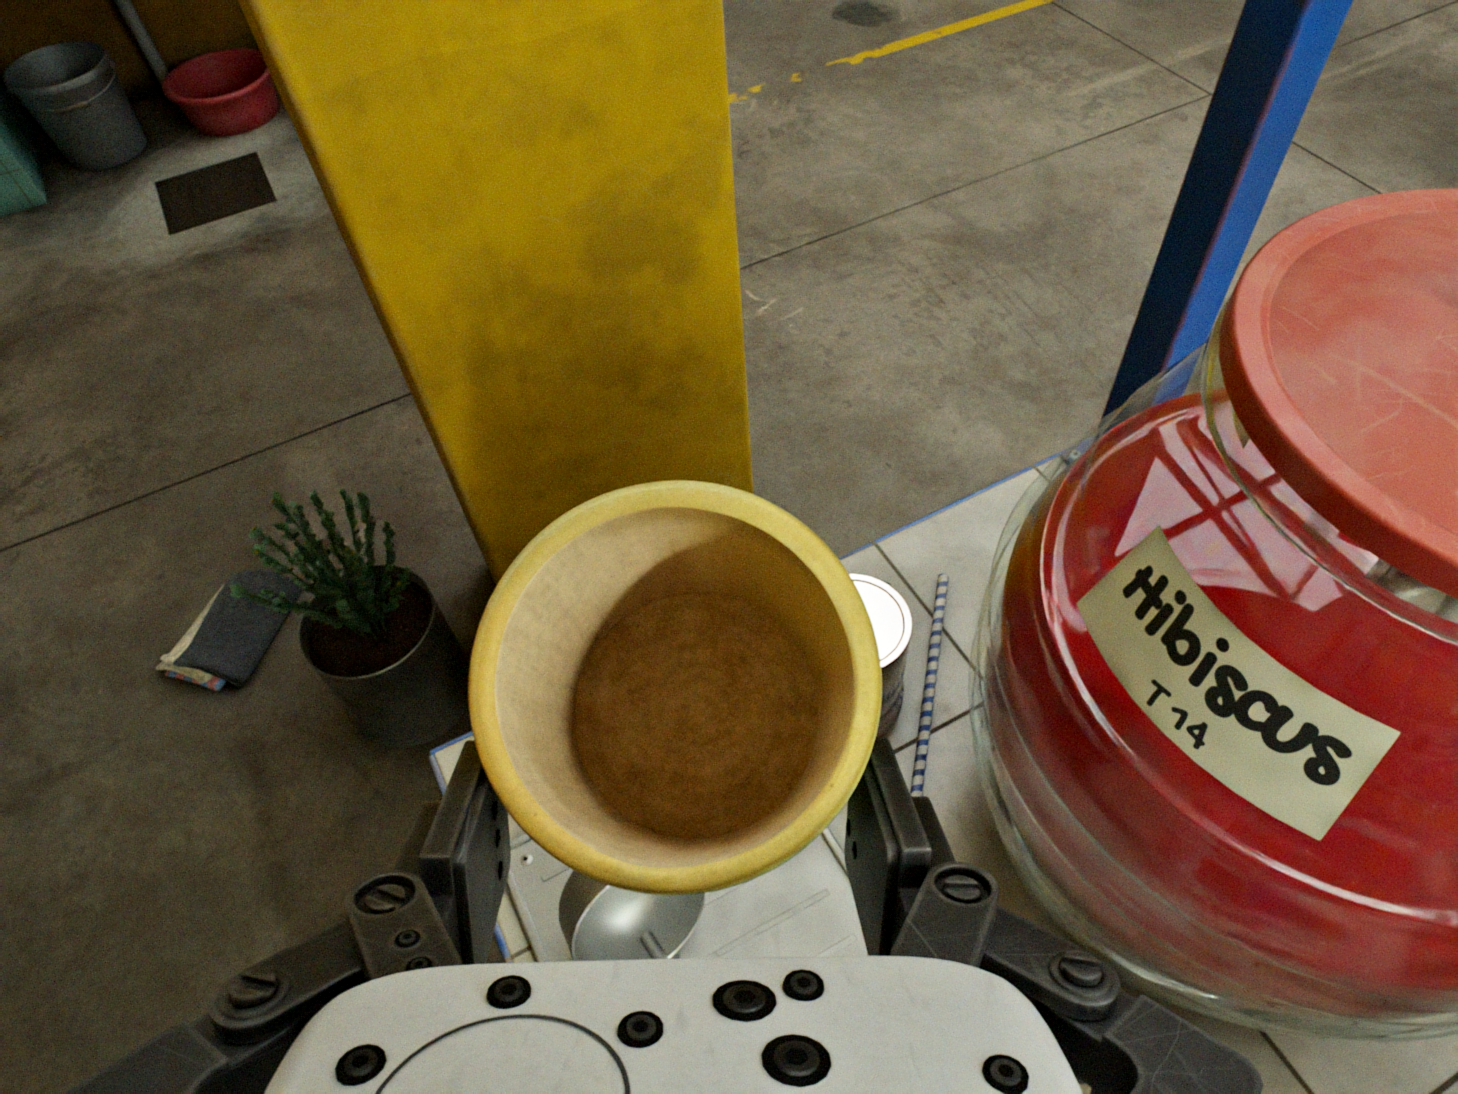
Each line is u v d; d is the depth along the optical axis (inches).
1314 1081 19.45
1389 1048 19.73
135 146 113.08
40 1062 54.57
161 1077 5.00
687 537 8.35
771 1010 4.72
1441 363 10.92
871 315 89.46
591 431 47.21
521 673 7.91
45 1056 54.74
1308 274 12.50
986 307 89.35
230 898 59.69
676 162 38.78
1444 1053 19.63
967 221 97.44
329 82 30.57
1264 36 18.72
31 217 106.93
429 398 41.20
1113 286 90.30
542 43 32.90
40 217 106.84
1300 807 12.08
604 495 7.40
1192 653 12.56
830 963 5.14
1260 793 12.33
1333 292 12.10
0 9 109.33
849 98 113.01
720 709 10.51
